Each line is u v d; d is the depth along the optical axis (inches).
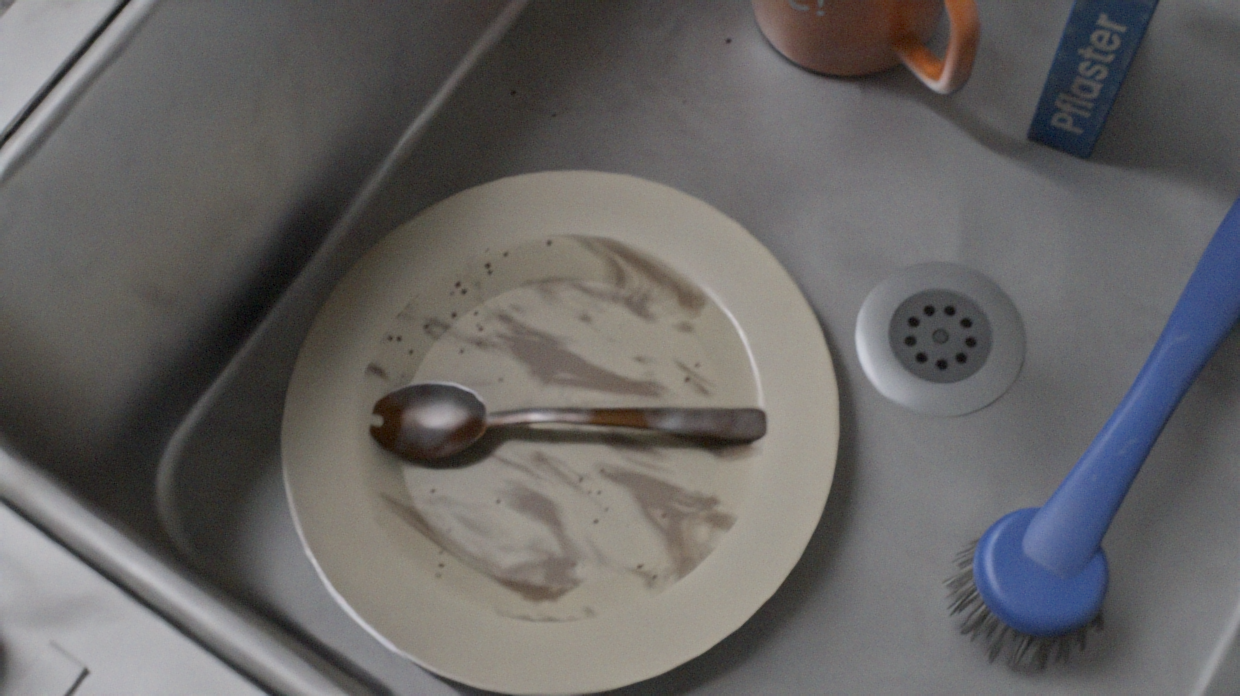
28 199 14.75
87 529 12.86
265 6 16.68
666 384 19.40
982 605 17.69
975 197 20.38
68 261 15.86
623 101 21.38
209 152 17.19
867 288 19.95
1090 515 16.99
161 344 18.38
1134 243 19.95
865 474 18.94
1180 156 20.42
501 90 21.59
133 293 17.27
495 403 19.46
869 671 17.96
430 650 17.70
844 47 20.39
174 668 12.32
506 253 19.93
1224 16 21.28
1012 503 18.65
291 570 18.96
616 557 18.54
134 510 18.41
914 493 18.79
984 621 18.10
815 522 17.97
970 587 17.86
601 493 18.88
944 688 17.81
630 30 21.85
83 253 16.03
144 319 17.76
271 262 19.79
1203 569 18.15
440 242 19.92
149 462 19.29
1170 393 17.62
